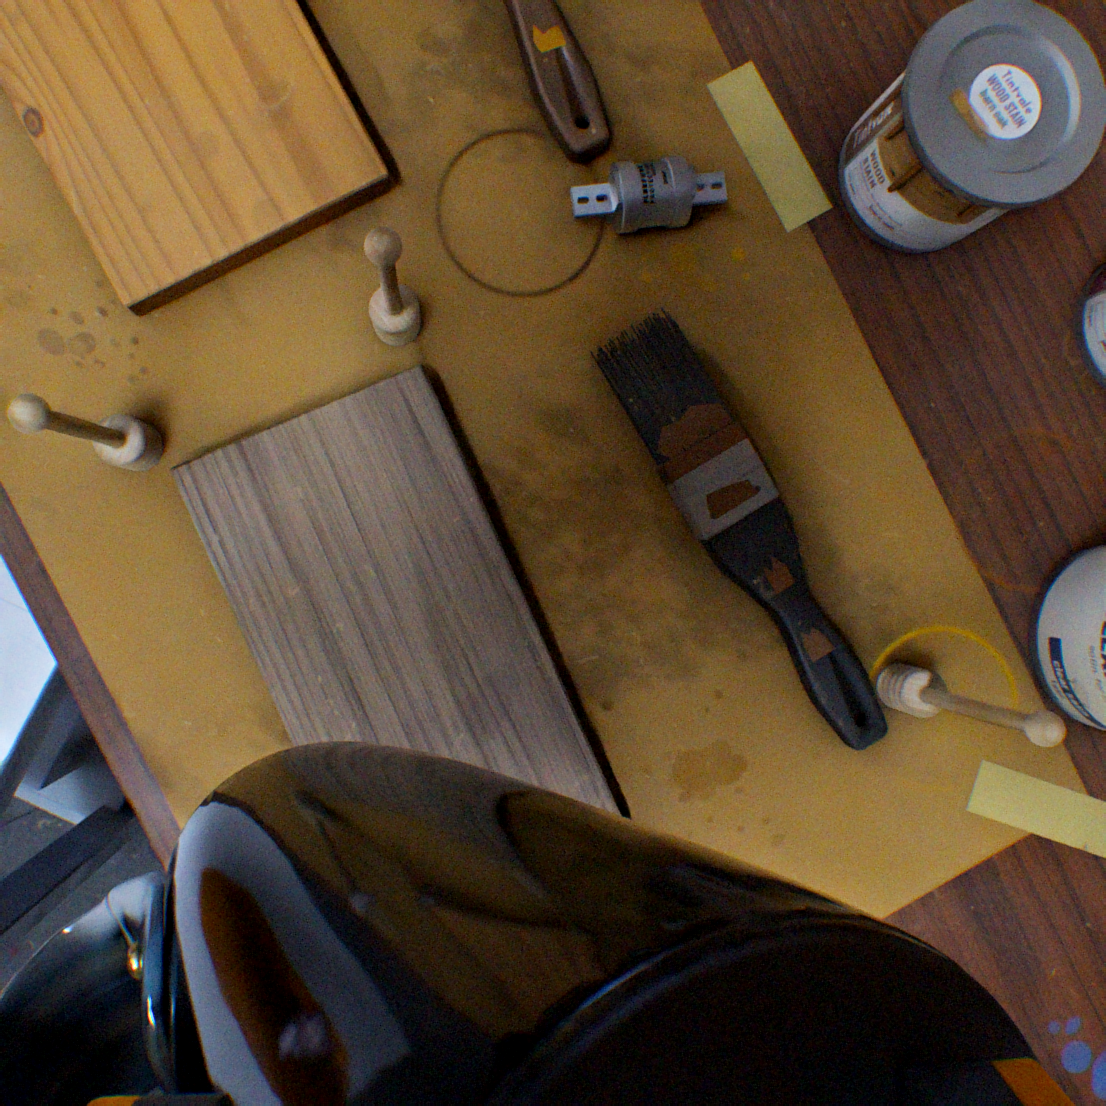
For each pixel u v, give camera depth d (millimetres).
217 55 386
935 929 429
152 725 395
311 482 386
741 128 426
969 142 361
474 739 391
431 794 159
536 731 394
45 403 292
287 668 384
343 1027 107
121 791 1006
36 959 205
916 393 433
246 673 400
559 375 416
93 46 381
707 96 425
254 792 189
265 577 384
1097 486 441
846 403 429
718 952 95
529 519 413
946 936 429
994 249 438
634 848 126
